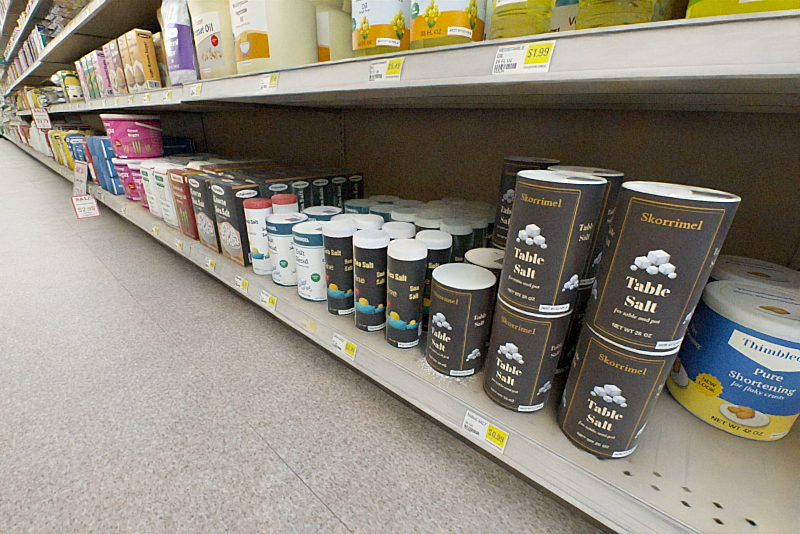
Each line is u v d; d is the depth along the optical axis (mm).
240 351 750
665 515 306
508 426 398
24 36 2554
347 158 1244
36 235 1425
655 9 363
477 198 956
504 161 530
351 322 596
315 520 433
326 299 661
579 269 345
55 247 1300
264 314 897
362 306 551
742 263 506
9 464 479
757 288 421
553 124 777
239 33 642
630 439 348
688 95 399
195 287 1027
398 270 477
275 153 1534
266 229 687
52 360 695
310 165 1090
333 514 441
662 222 265
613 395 330
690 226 257
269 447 530
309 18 644
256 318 877
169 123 2241
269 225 668
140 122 1311
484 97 565
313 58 676
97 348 738
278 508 445
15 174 2939
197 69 855
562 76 300
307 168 1017
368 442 546
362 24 457
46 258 1196
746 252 625
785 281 446
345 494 466
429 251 516
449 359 462
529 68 318
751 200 601
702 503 316
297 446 534
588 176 354
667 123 647
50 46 1794
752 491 327
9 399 592
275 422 575
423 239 515
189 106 1163
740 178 602
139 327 820
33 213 1750
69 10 1568
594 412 348
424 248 475
